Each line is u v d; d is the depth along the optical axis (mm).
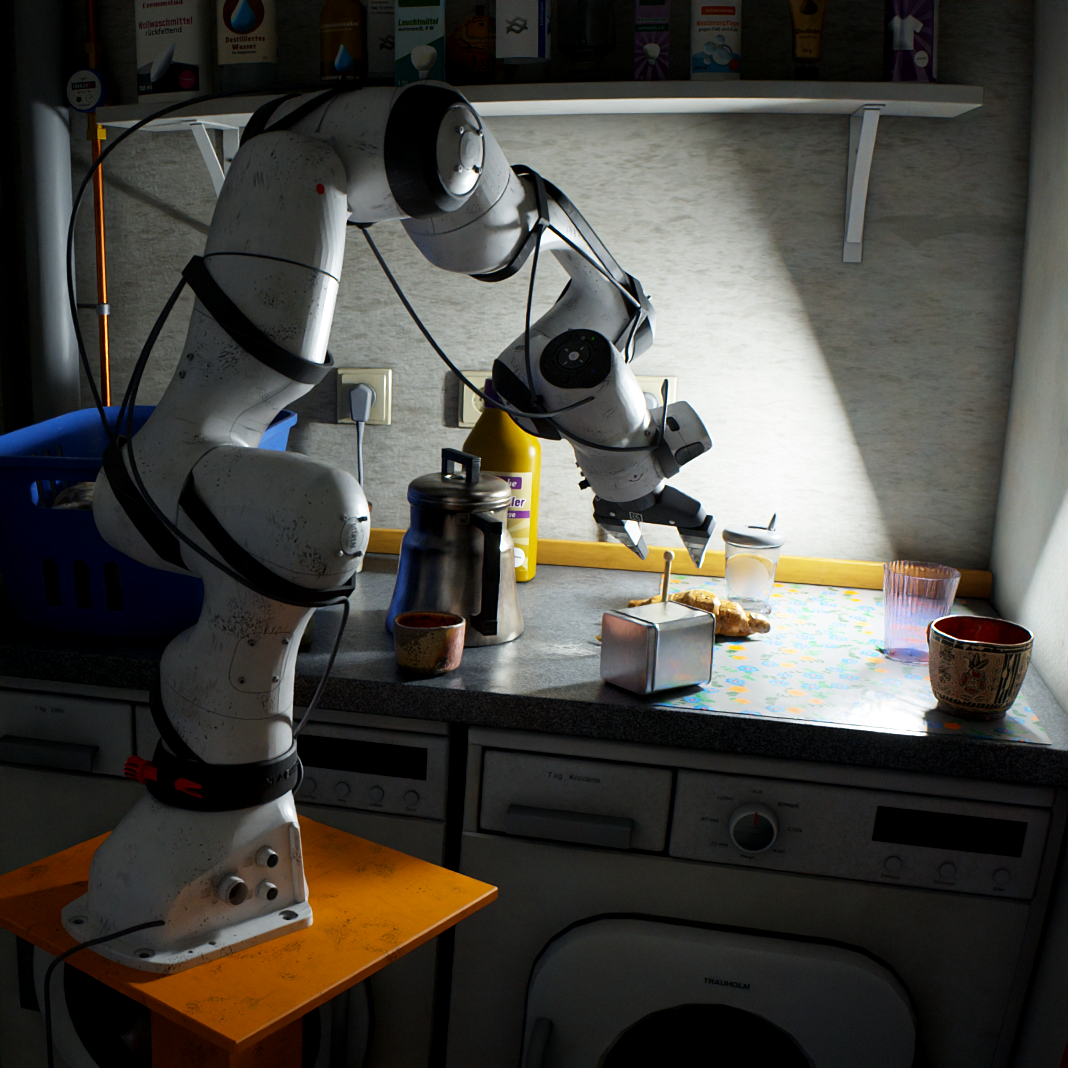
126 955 1086
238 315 1021
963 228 1585
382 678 1456
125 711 1649
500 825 1473
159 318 1090
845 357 1698
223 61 1757
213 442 1079
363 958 1081
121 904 1107
